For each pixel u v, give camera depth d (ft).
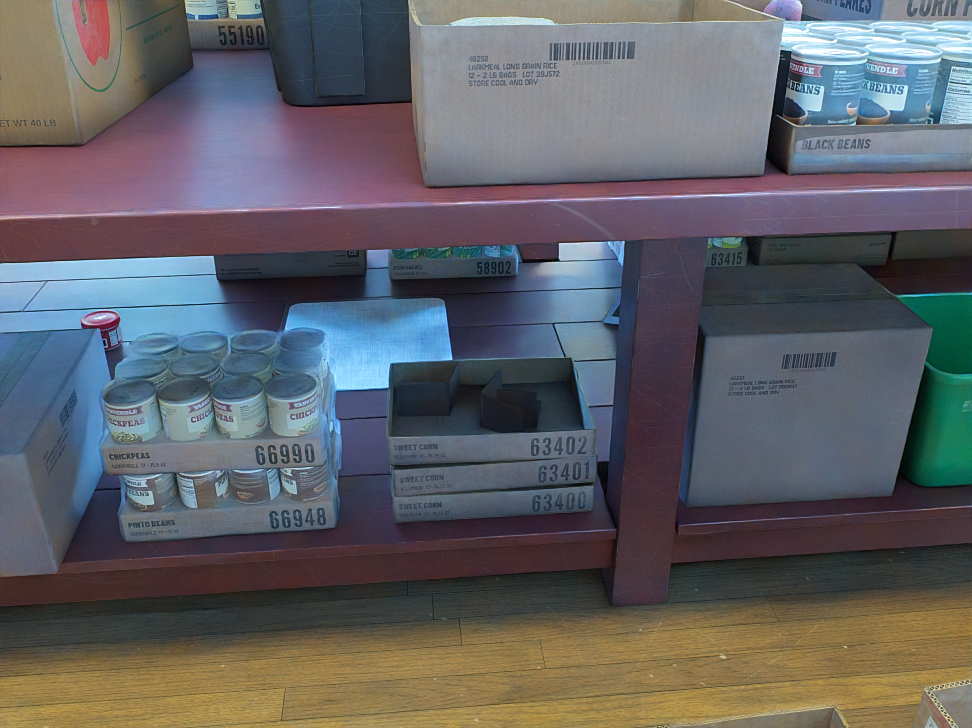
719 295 4.697
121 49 3.764
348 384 5.868
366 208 2.777
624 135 2.895
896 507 4.727
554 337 6.486
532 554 4.722
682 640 4.619
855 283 4.834
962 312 5.401
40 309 6.924
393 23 3.821
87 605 4.846
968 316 5.415
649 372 4.188
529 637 4.640
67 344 4.907
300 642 4.611
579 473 4.610
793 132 2.975
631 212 2.864
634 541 4.637
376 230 2.811
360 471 5.025
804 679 4.391
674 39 2.774
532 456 4.525
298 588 4.963
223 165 3.155
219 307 6.949
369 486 4.901
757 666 4.465
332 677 4.409
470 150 2.864
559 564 4.770
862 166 3.036
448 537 4.521
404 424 4.814
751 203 2.888
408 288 7.264
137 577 4.551
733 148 2.958
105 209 2.739
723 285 4.811
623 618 4.758
